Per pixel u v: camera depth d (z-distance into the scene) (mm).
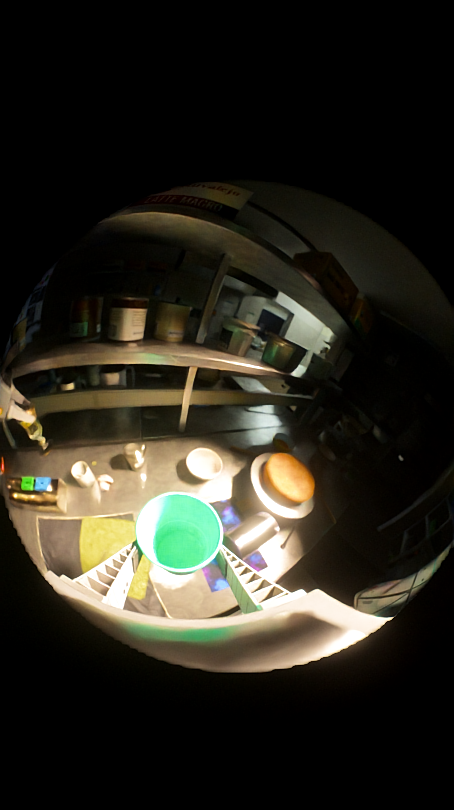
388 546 935
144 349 306
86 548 227
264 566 394
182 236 201
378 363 3127
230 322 438
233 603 275
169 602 227
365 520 1195
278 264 283
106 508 356
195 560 154
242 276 1769
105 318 1818
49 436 382
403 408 2682
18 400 117
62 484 290
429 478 1802
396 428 2888
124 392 469
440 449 1714
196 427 806
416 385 2282
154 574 278
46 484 210
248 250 249
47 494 214
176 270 1814
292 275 322
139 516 105
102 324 1502
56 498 247
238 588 67
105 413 631
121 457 515
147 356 304
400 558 695
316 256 326
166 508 143
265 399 874
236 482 636
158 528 147
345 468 2644
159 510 136
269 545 461
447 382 1303
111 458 491
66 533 215
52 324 1115
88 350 225
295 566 515
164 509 141
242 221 1058
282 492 479
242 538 372
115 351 257
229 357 457
